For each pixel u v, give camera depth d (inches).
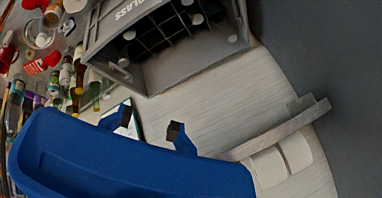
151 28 18.38
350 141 8.45
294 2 9.06
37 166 2.25
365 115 6.18
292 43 12.84
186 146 5.71
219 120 20.60
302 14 9.02
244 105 20.15
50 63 17.09
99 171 3.23
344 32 5.84
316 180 14.19
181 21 20.79
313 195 13.66
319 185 13.80
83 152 3.35
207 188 4.29
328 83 9.79
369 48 4.37
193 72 20.94
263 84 20.12
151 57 24.26
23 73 17.03
